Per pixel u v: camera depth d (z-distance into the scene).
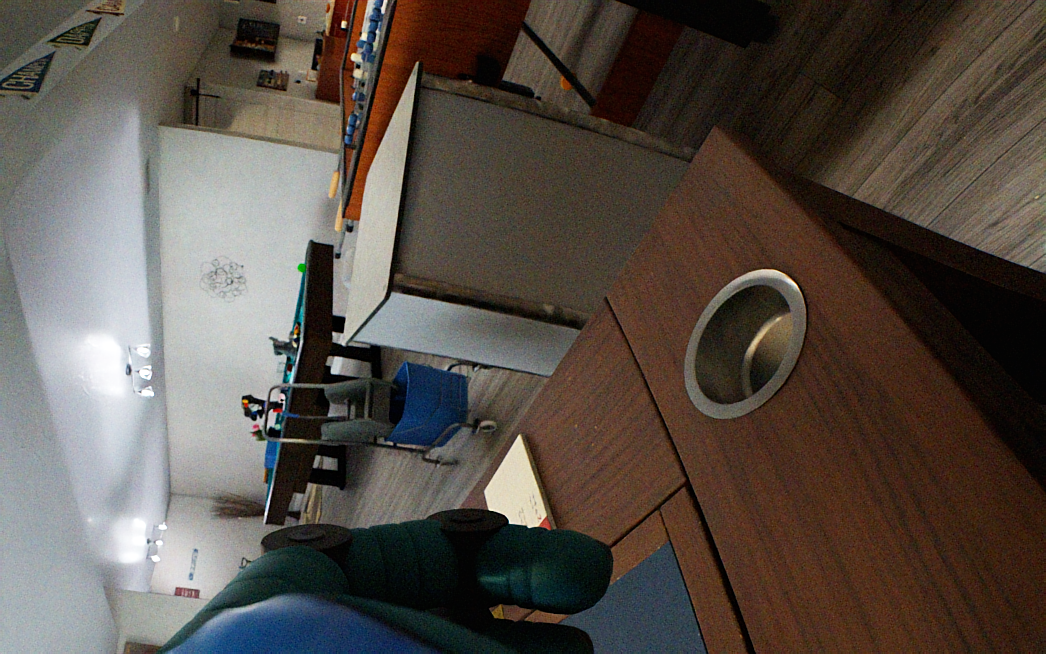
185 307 6.520
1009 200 0.628
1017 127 0.624
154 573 8.895
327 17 6.835
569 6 1.969
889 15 0.787
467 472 2.642
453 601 0.095
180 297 6.405
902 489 0.226
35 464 2.515
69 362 3.567
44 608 2.898
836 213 0.336
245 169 5.126
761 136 1.074
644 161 0.933
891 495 0.231
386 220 1.000
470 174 0.920
